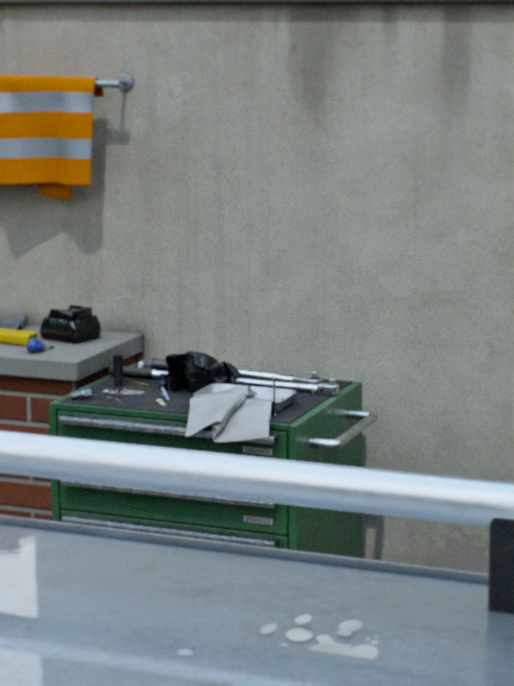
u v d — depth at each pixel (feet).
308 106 14.010
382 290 14.075
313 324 14.357
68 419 13.194
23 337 14.411
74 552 3.266
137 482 3.144
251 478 3.053
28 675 2.559
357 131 13.896
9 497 14.427
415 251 13.907
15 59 14.919
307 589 3.045
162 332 14.893
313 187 14.127
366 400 14.310
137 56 14.487
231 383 13.668
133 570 3.143
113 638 2.736
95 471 3.167
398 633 2.795
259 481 3.047
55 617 2.839
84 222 14.971
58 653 2.660
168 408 13.123
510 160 13.478
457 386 13.992
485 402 13.930
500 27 13.309
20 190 15.146
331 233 14.145
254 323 14.554
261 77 14.113
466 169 13.622
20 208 15.180
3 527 3.456
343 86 13.868
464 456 14.084
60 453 3.192
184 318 14.789
